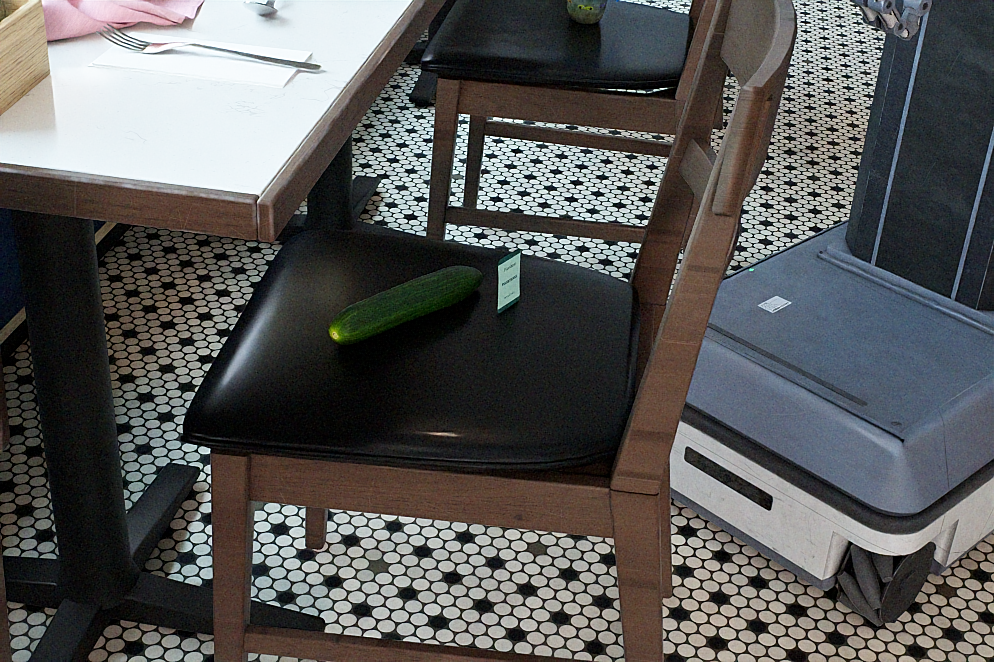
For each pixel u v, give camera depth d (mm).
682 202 1440
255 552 1755
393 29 1250
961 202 1785
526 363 1323
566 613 1687
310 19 1261
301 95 1098
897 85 1800
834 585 1700
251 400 1243
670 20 2265
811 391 1664
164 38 1188
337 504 1254
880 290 1895
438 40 2133
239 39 1204
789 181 2846
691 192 1433
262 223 937
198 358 2143
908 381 1693
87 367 1439
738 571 1772
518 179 2784
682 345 1127
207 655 1594
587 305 1428
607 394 1284
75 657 1527
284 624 1601
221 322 2240
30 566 1639
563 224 2167
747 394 1706
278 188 948
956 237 1807
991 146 1728
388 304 1339
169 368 2114
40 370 1438
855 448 1611
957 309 1838
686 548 1806
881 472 1587
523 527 1246
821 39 3658
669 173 1426
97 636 1581
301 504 1258
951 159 1776
